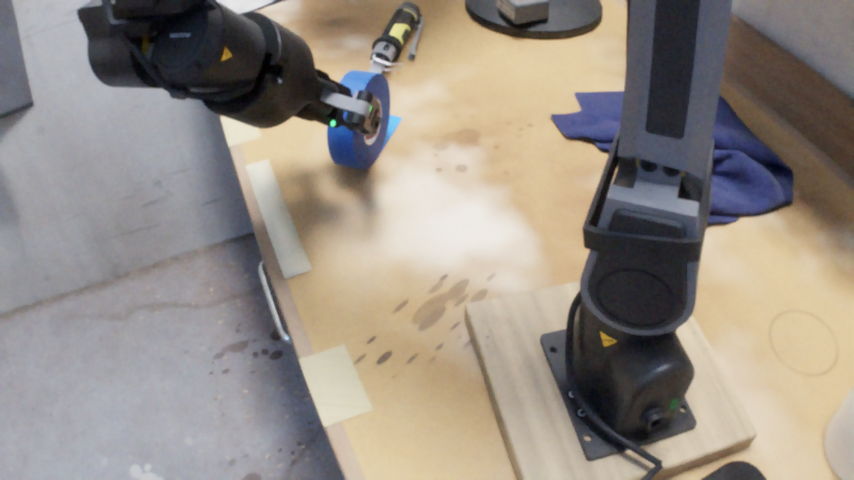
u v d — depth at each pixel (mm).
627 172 360
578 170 612
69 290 1606
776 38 687
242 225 1738
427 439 418
